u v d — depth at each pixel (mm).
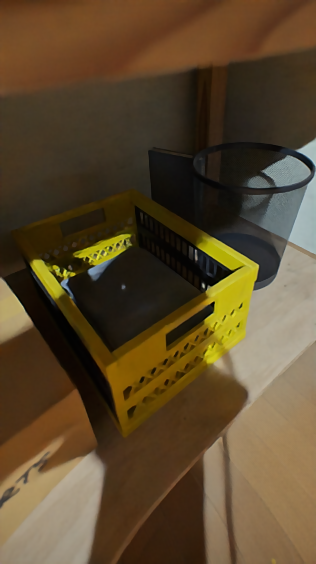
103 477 459
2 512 395
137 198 751
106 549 410
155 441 493
